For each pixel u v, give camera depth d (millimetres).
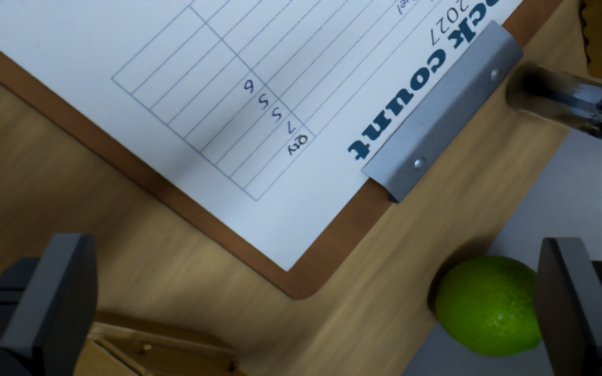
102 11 303
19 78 291
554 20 518
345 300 461
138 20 314
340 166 417
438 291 508
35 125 304
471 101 459
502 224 551
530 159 550
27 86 294
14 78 290
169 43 327
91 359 326
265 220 393
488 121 503
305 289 430
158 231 357
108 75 313
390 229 469
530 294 488
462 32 451
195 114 346
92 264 195
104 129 319
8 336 162
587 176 572
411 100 439
